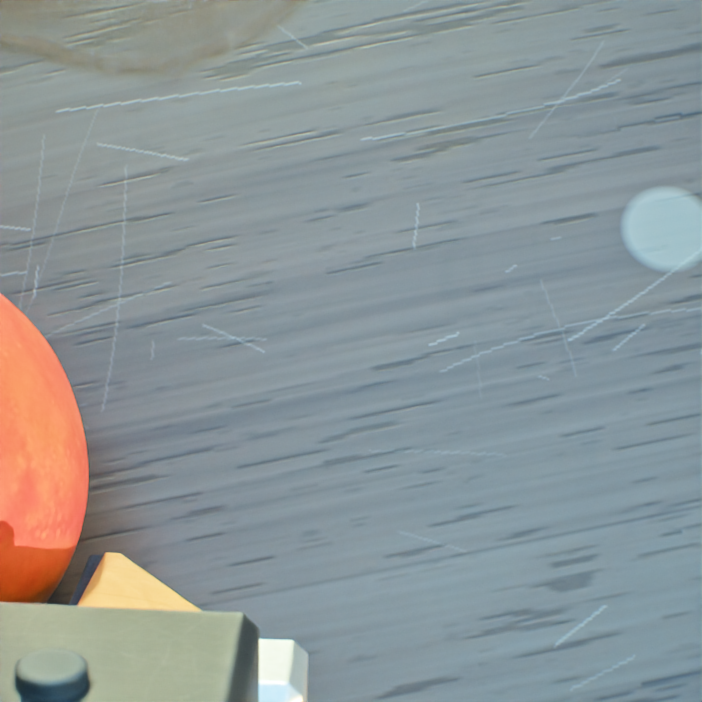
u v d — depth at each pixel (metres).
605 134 0.214
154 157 0.220
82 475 0.182
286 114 0.220
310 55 0.222
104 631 0.134
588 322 0.205
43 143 0.222
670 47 0.217
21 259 0.217
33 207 0.219
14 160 0.222
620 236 0.209
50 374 0.179
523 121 0.216
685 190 0.210
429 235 0.212
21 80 0.226
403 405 0.205
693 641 0.191
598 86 0.216
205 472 0.204
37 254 0.217
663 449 0.199
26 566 0.173
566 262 0.208
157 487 0.205
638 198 0.210
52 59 0.227
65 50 0.226
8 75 0.227
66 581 0.202
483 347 0.206
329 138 0.218
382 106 0.218
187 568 0.201
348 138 0.217
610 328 0.205
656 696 0.190
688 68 0.216
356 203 0.214
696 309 0.205
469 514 0.199
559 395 0.203
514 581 0.196
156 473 0.205
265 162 0.218
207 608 0.199
